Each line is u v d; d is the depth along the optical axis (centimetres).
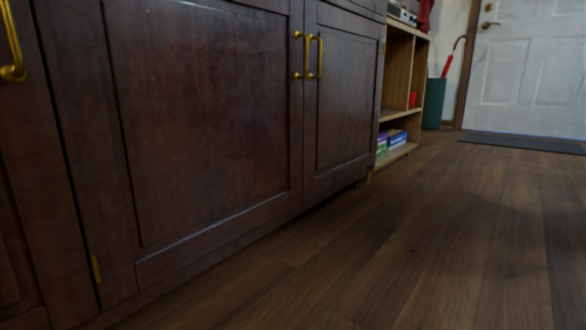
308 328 57.9
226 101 57.7
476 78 270.4
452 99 285.6
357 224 99.3
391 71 156.5
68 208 39.4
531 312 62.4
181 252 55.1
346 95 96.4
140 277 49.4
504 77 258.4
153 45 44.9
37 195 36.6
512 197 123.2
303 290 68.3
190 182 54.3
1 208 34.7
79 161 39.5
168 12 45.9
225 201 61.9
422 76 173.8
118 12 40.4
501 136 249.1
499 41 255.2
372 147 121.2
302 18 71.7
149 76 45.2
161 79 46.7
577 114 236.2
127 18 41.4
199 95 52.7
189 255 56.7
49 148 36.7
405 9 135.0
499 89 262.3
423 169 160.1
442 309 63.0
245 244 73.7
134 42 42.7
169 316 60.5
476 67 268.5
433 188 132.5
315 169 89.6
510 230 96.2
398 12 127.1
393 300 65.4
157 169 48.7
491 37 257.3
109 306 46.0
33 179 36.0
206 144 55.7
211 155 57.0
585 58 226.9
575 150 202.0
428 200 119.4
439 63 285.2
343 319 60.2
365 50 101.9
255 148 66.5
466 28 266.4
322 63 82.2
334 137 94.7
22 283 37.4
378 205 114.3
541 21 236.3
